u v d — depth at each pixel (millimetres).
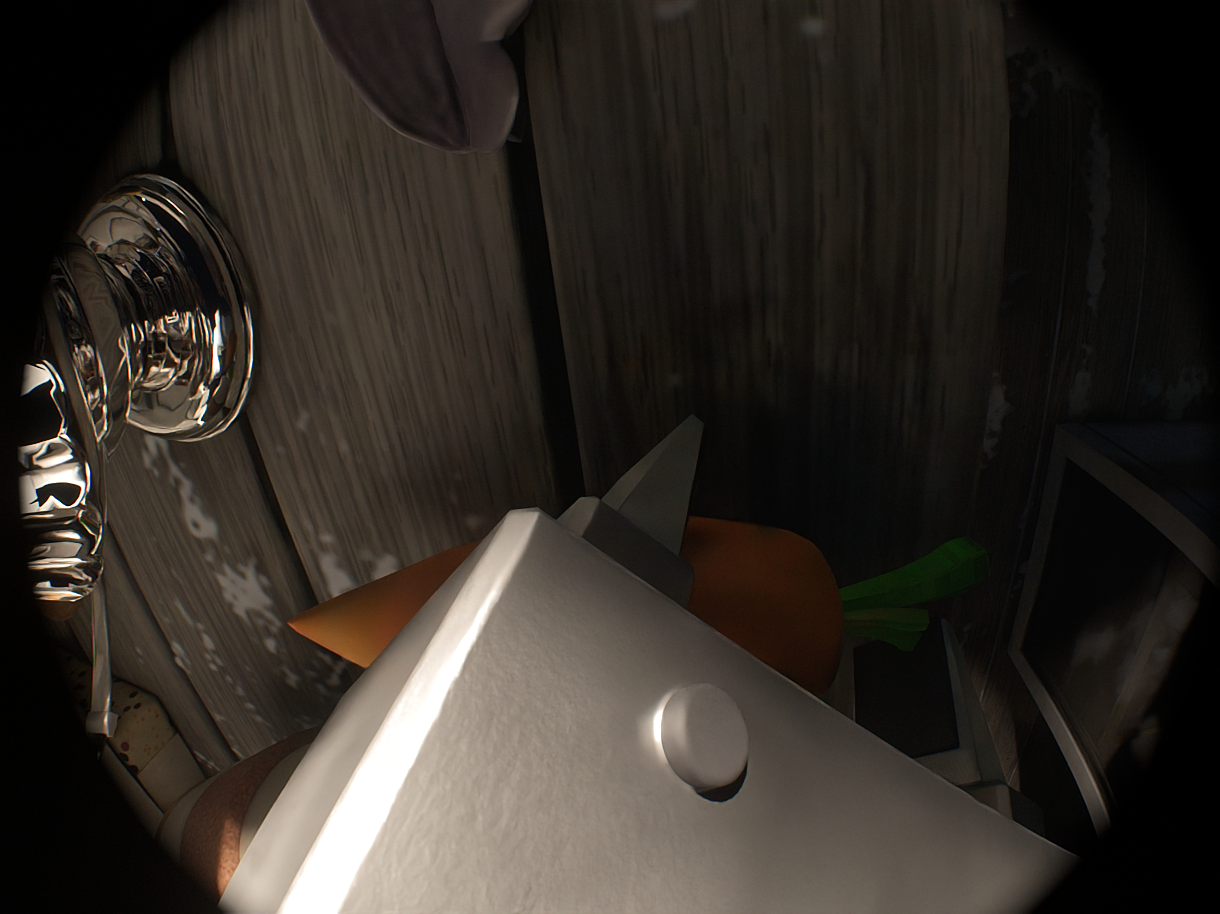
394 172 102
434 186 102
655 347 107
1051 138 657
